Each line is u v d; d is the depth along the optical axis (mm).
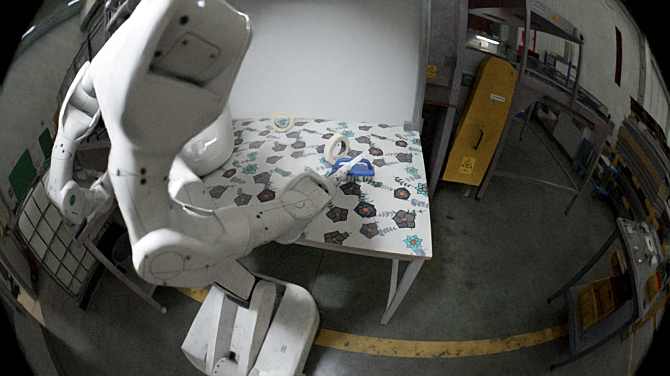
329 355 1007
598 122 798
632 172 808
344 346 1043
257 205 409
